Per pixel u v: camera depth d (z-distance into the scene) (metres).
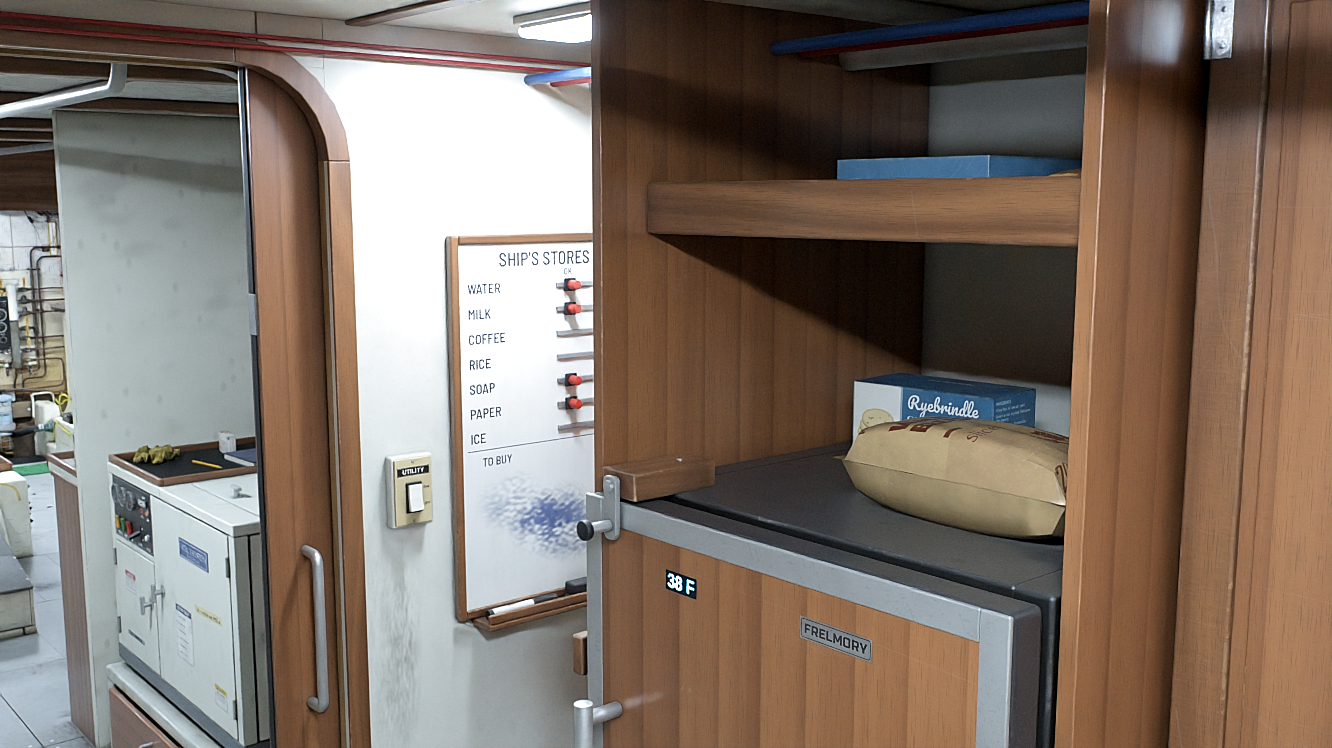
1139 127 1.022
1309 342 1.021
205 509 3.104
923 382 1.581
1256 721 1.084
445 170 1.920
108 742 3.854
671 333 1.521
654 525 1.361
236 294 3.962
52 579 5.610
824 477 1.516
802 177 1.640
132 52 1.602
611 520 1.402
